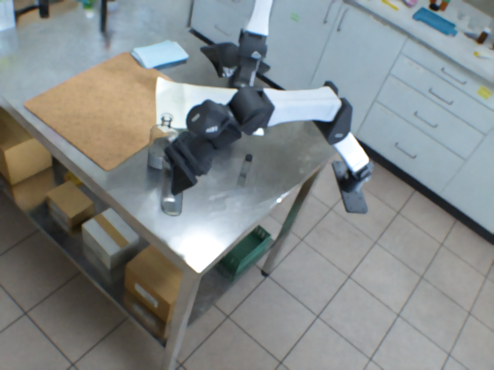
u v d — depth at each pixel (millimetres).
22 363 1740
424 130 2555
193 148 1001
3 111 1938
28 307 1886
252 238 2060
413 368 2087
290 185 1393
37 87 1428
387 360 2087
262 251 2031
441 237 2654
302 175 1431
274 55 2941
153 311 1738
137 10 1825
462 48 2253
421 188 2828
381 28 2410
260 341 2020
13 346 1772
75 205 1887
